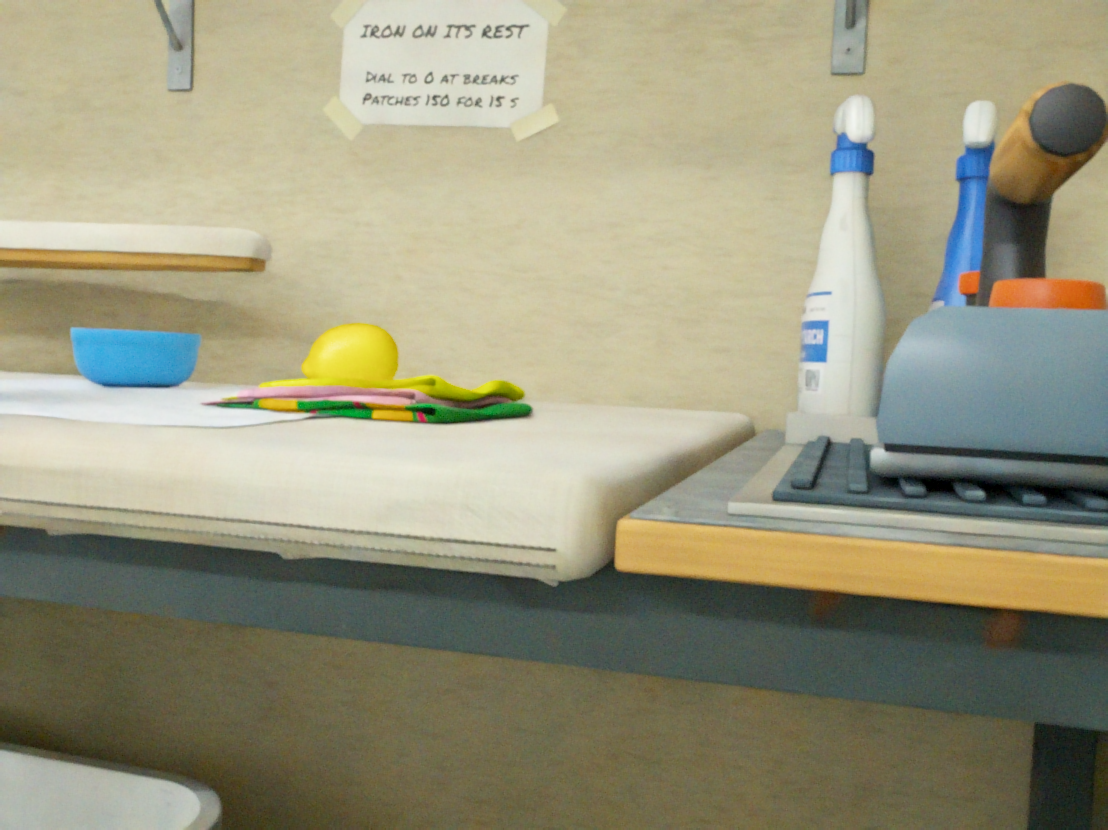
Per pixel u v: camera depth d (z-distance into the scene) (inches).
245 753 45.19
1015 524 14.56
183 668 45.83
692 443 24.55
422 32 41.96
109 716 46.89
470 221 41.78
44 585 19.34
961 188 33.67
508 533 15.44
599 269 40.51
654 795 40.66
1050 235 36.41
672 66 39.53
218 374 44.90
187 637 45.73
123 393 30.87
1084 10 35.90
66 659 47.37
